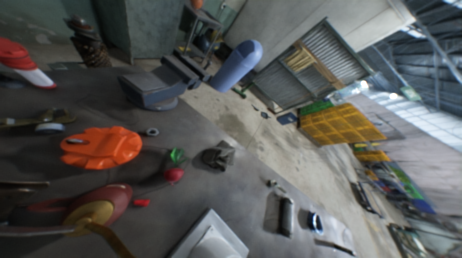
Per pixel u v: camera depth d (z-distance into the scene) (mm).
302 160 2529
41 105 240
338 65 1882
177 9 1180
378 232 2631
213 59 2871
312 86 2265
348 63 1817
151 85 289
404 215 4623
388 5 1592
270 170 515
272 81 2543
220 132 475
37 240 166
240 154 469
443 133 6116
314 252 407
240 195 372
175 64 322
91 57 480
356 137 2805
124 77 262
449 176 4758
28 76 222
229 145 440
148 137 318
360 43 1933
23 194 166
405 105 8811
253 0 2150
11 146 195
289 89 2503
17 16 855
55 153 216
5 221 147
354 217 2409
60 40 1106
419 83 7667
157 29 1233
